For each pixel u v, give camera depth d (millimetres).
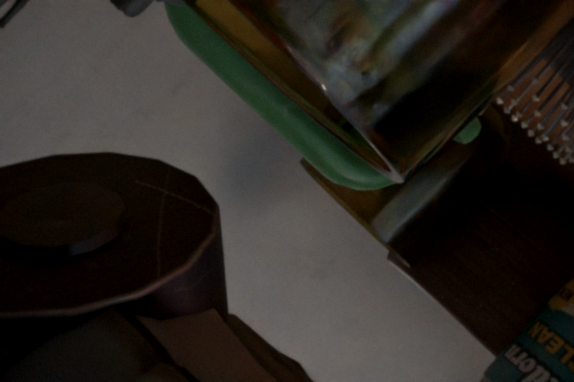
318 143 494
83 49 623
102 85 632
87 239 53
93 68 628
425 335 740
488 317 591
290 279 700
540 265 593
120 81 634
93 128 637
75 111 631
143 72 636
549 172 635
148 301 51
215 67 483
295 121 490
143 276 51
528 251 595
